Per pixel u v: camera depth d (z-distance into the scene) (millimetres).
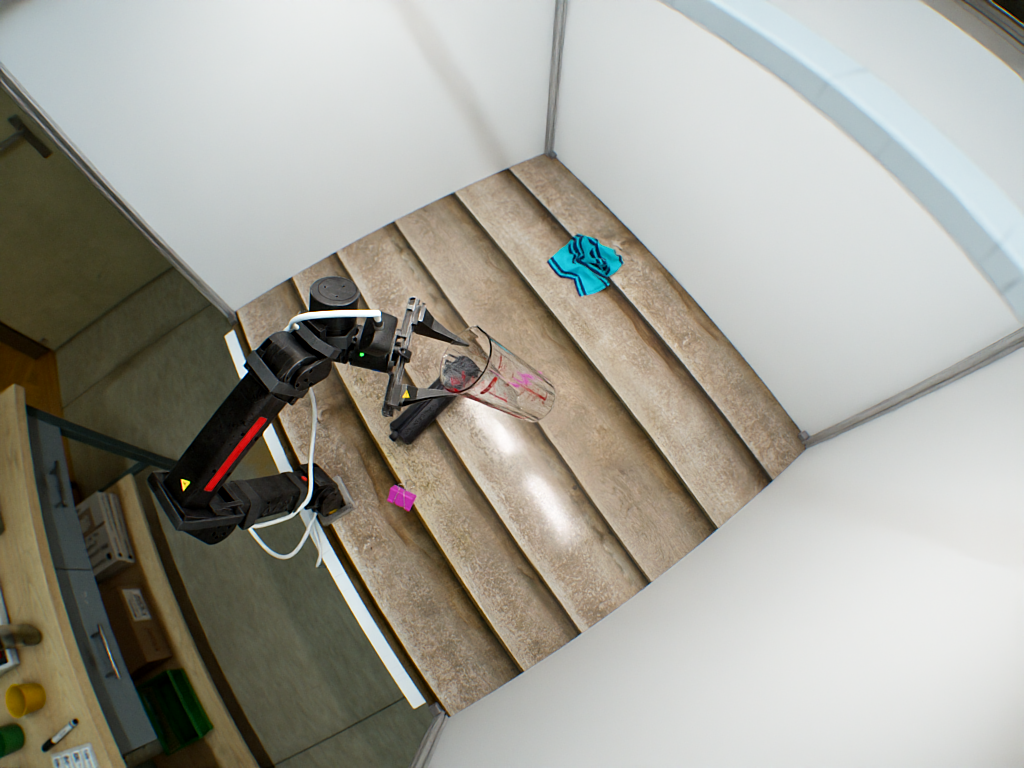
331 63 698
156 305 1965
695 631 501
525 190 1216
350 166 933
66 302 1721
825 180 614
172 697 1201
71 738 625
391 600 849
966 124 383
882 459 550
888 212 548
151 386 1813
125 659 1115
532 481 943
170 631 1286
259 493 629
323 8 599
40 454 938
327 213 1006
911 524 349
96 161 555
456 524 908
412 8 688
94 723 648
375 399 993
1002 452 310
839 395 833
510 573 877
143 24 447
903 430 577
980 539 248
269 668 1442
